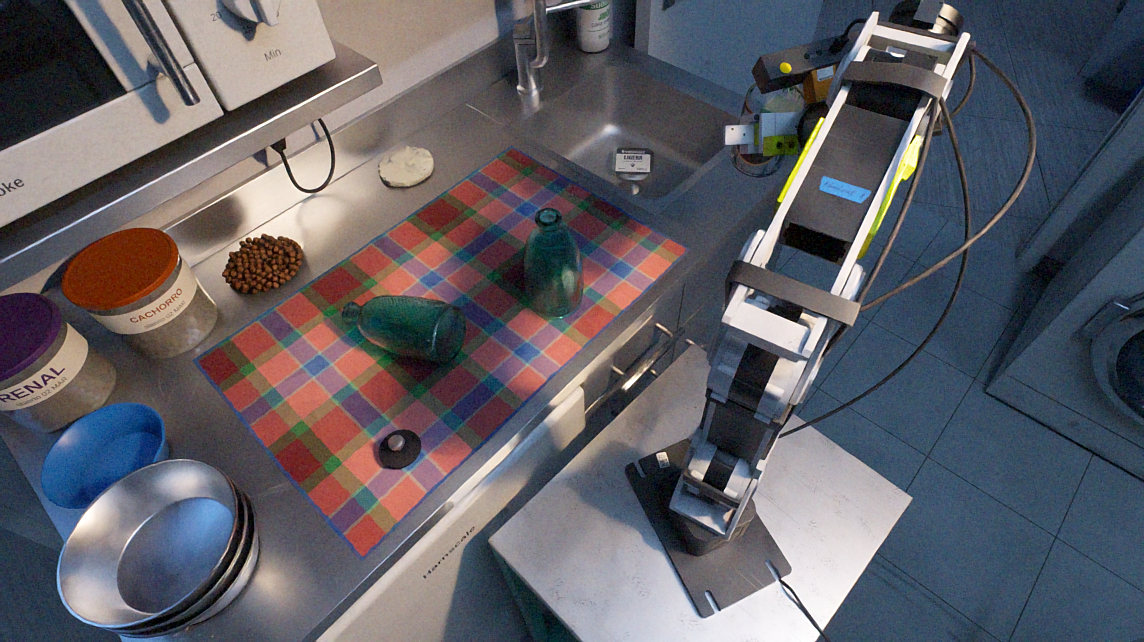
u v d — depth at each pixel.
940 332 1.942
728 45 1.667
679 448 0.857
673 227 0.991
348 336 0.878
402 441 0.745
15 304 0.764
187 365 0.857
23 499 0.977
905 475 1.666
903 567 1.525
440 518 0.742
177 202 0.913
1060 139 2.489
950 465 1.679
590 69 1.272
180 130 0.505
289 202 1.038
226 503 0.682
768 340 0.423
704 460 0.665
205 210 0.937
